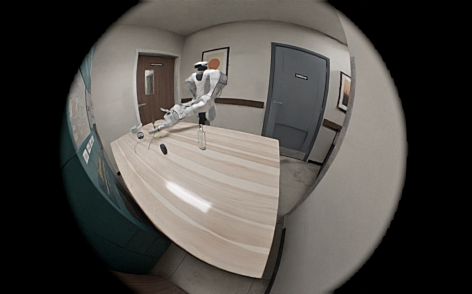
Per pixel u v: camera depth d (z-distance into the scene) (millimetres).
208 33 1103
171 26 650
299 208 619
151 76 2191
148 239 288
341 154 324
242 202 312
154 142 628
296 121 1502
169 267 294
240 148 627
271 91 1422
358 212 105
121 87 686
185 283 200
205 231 214
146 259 197
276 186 376
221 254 160
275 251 522
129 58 521
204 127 933
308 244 285
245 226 237
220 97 1798
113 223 119
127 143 584
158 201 264
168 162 456
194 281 244
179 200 290
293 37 743
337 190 289
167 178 366
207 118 1057
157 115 1719
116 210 160
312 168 1557
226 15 650
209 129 890
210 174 419
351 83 184
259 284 247
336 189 299
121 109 846
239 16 675
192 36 1184
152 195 277
